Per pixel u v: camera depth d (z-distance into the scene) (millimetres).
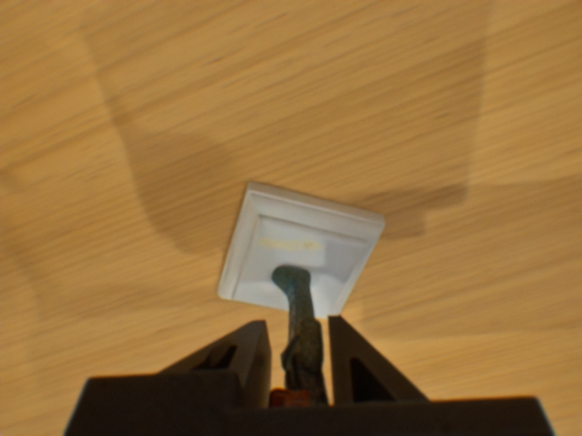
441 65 139
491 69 140
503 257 183
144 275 184
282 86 142
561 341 213
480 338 211
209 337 205
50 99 142
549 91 145
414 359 218
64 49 134
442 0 129
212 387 91
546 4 130
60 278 183
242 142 152
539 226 175
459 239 178
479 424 80
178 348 209
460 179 162
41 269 180
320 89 142
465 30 134
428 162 158
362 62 138
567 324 207
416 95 144
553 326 207
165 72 138
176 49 135
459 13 131
